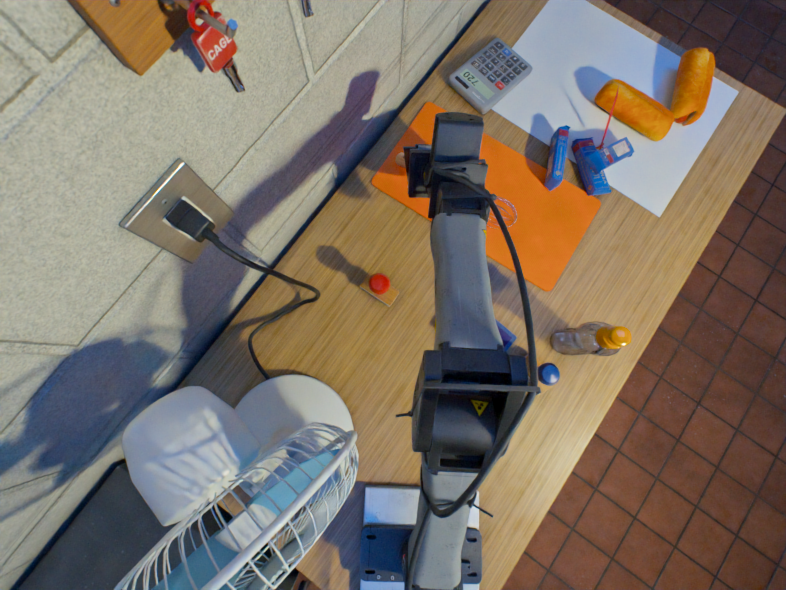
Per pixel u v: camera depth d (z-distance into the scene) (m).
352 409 0.647
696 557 1.309
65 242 0.317
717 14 1.700
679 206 0.720
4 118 0.231
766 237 1.518
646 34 0.786
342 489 0.397
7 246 0.279
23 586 0.602
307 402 0.621
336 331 0.669
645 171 0.731
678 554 1.310
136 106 0.297
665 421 1.387
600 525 1.322
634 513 1.331
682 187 0.727
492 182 0.720
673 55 0.778
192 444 0.339
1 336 0.320
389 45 0.577
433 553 0.425
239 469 0.357
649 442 1.373
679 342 1.439
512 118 0.747
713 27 1.688
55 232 0.304
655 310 0.684
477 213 0.427
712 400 1.403
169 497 0.326
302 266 0.689
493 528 0.617
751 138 0.748
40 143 0.256
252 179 0.488
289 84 0.436
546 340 0.672
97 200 0.318
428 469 0.366
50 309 0.345
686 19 1.693
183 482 0.328
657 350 1.432
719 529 1.326
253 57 0.367
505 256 0.694
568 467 0.635
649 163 0.734
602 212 0.716
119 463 0.670
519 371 0.315
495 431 0.360
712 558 1.309
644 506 1.335
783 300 1.473
